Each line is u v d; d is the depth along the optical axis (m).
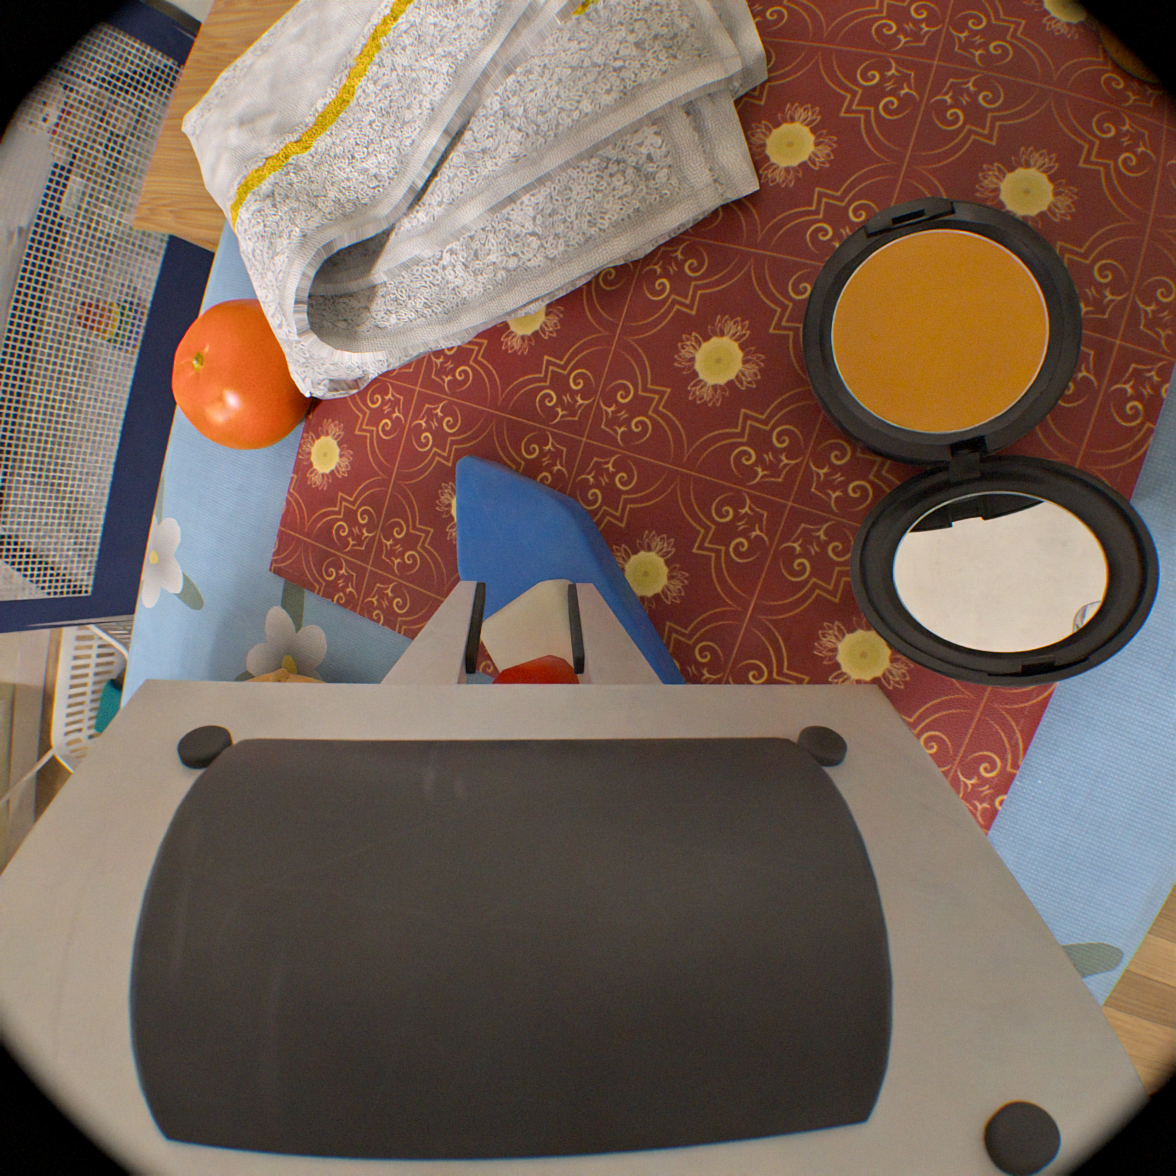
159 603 0.269
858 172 0.162
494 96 0.172
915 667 0.163
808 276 0.168
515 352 0.199
